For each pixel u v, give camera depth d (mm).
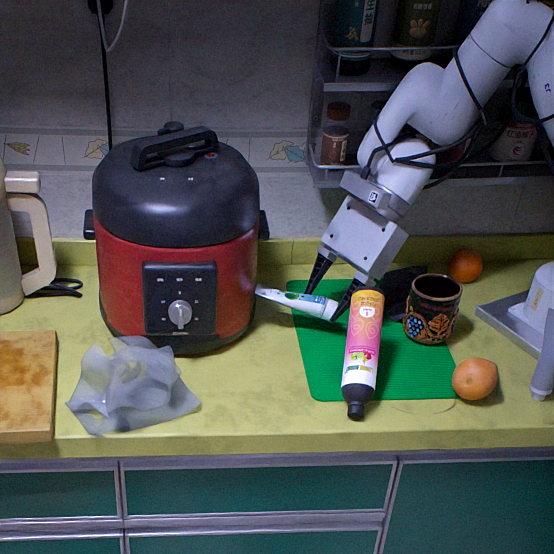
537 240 1681
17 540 1447
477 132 1331
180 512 1429
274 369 1416
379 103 1445
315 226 1641
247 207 1312
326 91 1368
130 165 1334
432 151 1332
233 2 1381
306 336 1484
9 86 1442
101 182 1321
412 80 1288
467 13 1347
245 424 1307
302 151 1543
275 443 1308
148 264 1303
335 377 1397
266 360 1435
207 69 1442
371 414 1334
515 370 1430
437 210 1639
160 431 1288
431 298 1403
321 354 1445
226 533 1471
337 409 1341
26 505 1394
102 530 1462
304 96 1481
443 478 1417
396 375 1406
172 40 1410
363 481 1409
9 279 1481
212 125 1502
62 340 1458
